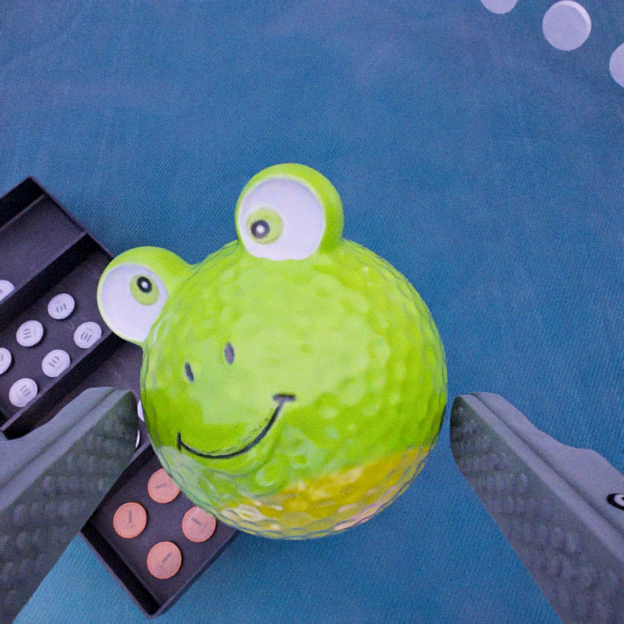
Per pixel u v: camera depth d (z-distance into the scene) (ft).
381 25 1.592
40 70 1.580
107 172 1.417
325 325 0.323
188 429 0.327
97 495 0.324
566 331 1.192
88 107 1.511
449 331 1.204
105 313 0.404
